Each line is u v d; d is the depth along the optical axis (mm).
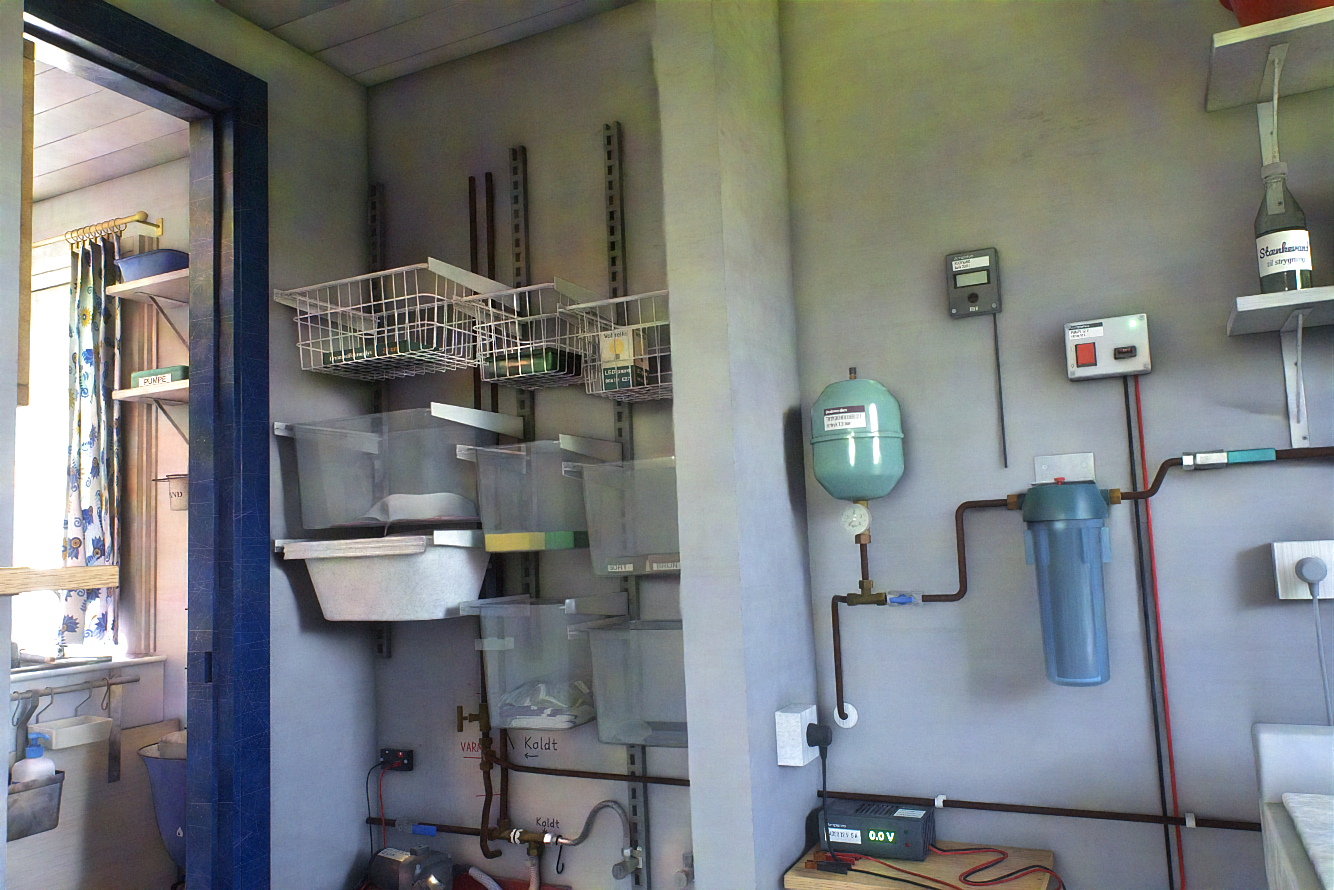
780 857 1550
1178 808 1517
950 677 1678
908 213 1765
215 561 1912
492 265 2125
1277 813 1221
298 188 2143
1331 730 1281
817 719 1767
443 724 2138
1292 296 1325
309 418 2117
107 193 2868
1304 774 1258
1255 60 1395
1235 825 1454
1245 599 1497
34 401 2888
